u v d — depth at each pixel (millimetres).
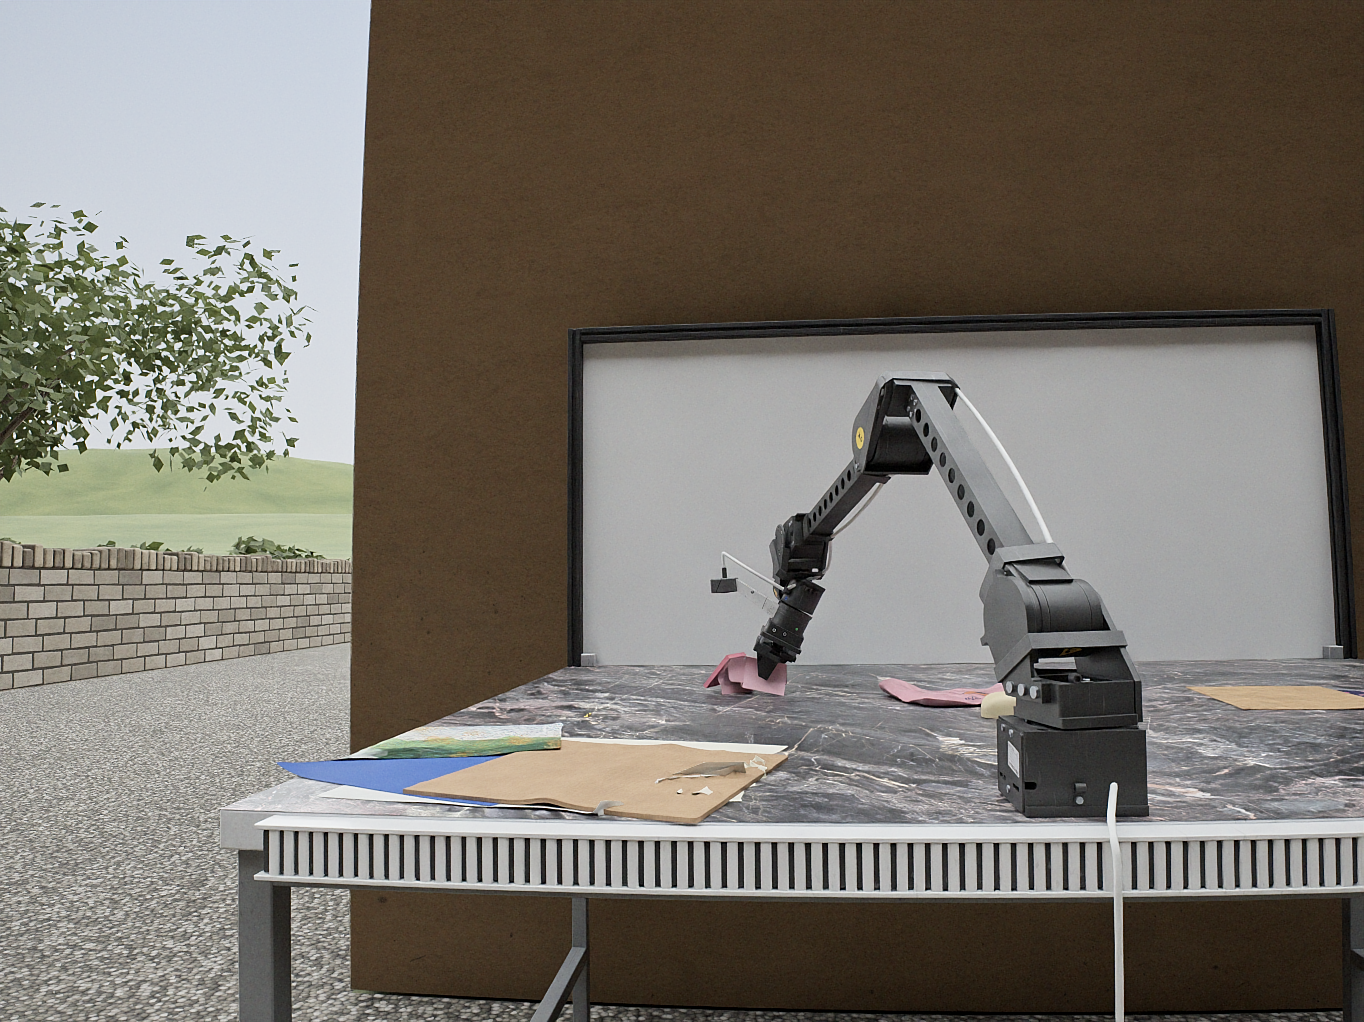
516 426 2250
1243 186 2130
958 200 2192
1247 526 1930
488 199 2305
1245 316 1943
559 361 2253
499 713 1298
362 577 2256
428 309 2296
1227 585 1924
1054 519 1967
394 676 2229
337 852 701
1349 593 1873
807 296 2208
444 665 2219
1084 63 2190
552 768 885
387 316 2305
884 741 1044
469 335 2281
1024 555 800
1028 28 2210
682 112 2276
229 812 741
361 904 2191
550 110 2309
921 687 1551
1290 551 1918
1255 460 1940
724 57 2277
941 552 1983
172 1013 2039
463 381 2272
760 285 2221
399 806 757
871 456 1103
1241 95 2148
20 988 2131
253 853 747
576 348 2059
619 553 2044
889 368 2025
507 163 2308
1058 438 1980
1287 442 1936
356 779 856
